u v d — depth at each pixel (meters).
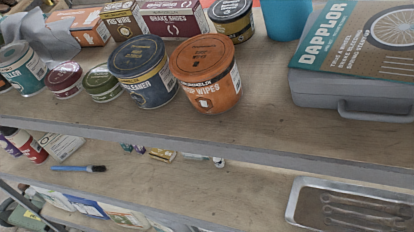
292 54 0.858
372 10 0.740
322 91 0.686
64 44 1.202
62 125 0.964
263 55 0.889
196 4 0.959
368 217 0.976
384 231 0.945
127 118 0.897
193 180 1.240
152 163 1.349
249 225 1.073
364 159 0.629
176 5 0.981
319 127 0.700
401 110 0.652
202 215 1.143
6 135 1.417
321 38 0.734
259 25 0.974
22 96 1.117
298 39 0.886
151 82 0.829
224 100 0.779
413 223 0.944
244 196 1.139
